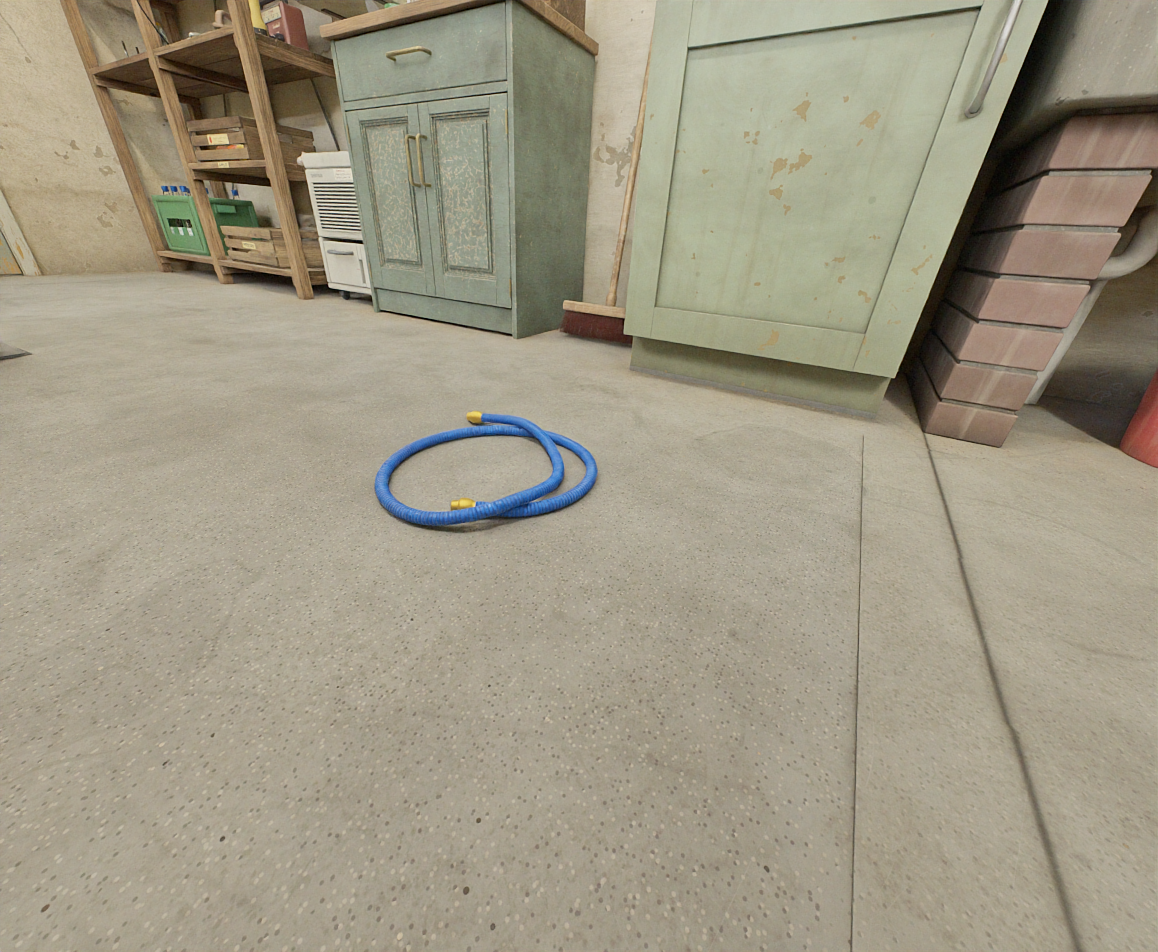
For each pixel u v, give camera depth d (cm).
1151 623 42.4
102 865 23.4
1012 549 52.1
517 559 46.7
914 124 67.6
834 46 68.7
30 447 63.0
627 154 141.2
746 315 90.1
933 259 71.8
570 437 75.1
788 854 25.3
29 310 143.1
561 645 37.3
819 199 76.9
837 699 34.0
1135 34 53.8
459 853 24.6
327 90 193.6
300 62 166.0
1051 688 35.5
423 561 45.7
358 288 179.2
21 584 40.3
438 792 27.2
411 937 21.6
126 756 28.1
